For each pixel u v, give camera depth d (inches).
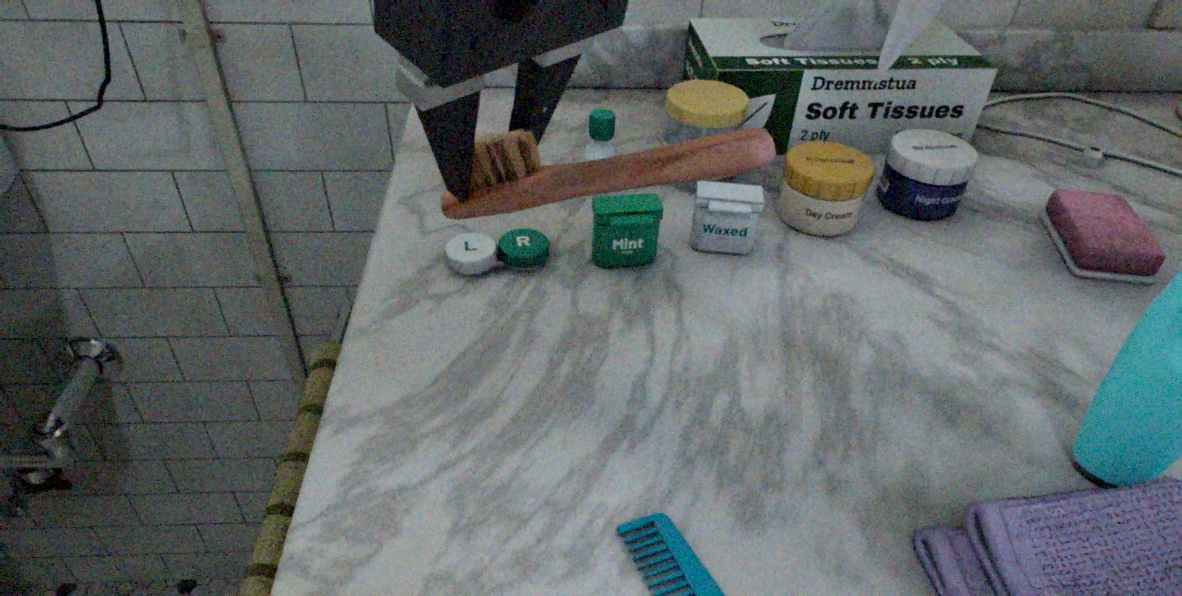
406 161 24.26
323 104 29.60
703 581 13.08
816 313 19.00
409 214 21.90
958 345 18.23
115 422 40.07
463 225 21.55
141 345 36.83
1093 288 20.15
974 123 25.23
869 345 18.13
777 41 25.72
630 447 15.50
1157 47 29.10
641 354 17.65
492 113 27.09
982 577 12.97
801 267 20.48
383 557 13.41
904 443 15.80
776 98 24.03
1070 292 19.98
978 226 22.32
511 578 13.17
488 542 13.70
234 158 30.33
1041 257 21.19
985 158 25.61
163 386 38.61
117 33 27.50
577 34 11.73
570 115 27.16
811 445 15.68
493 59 10.70
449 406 16.22
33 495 39.91
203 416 40.13
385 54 28.49
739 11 28.17
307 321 36.43
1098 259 20.04
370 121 30.15
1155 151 26.38
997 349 18.16
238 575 49.60
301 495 14.40
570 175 12.47
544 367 17.22
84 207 31.90
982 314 19.16
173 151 30.52
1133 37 28.79
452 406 16.22
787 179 21.39
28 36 27.40
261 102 29.42
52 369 37.50
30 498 39.58
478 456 15.20
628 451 15.42
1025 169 25.10
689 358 17.59
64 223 32.34
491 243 19.93
